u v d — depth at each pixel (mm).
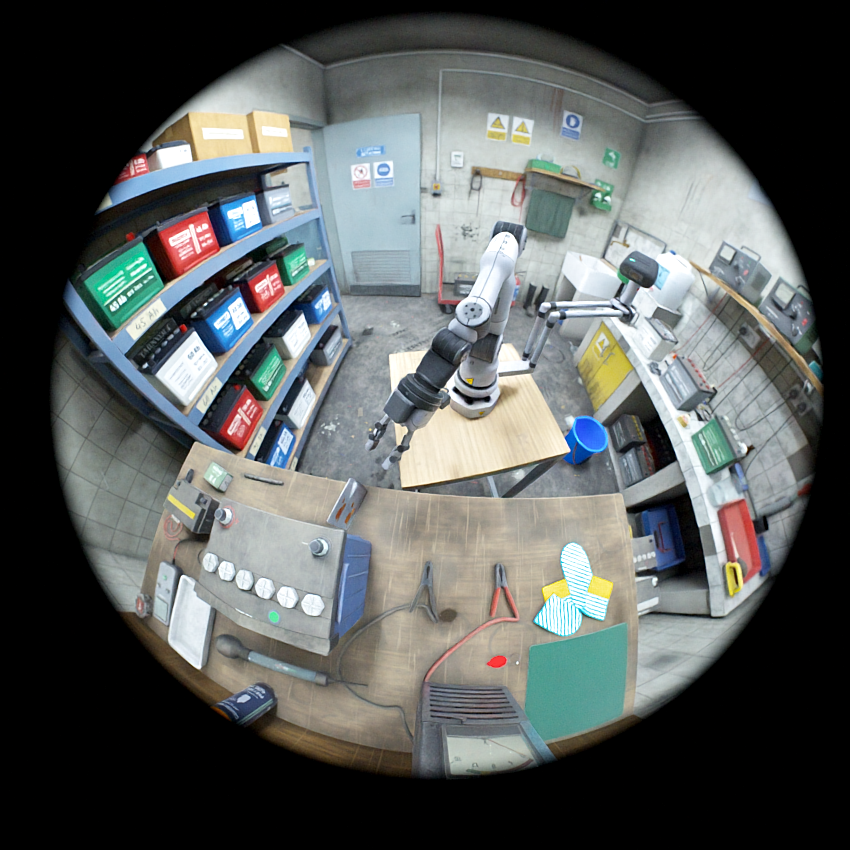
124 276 256
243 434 881
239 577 190
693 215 801
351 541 294
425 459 552
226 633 224
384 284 2629
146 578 221
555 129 1153
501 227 326
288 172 1564
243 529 240
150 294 364
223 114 284
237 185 760
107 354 241
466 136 1362
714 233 684
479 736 93
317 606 189
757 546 325
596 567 366
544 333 526
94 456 296
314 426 1566
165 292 396
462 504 474
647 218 1283
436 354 316
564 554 392
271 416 1053
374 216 1965
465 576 377
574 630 282
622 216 1613
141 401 524
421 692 204
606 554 381
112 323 257
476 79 882
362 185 1694
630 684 162
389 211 1921
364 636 289
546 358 2108
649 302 1217
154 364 428
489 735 93
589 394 1767
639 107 665
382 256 2343
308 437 1507
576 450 1306
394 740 137
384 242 2201
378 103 1095
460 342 295
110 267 202
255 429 952
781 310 301
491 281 306
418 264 2395
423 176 1719
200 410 608
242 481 463
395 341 2184
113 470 376
